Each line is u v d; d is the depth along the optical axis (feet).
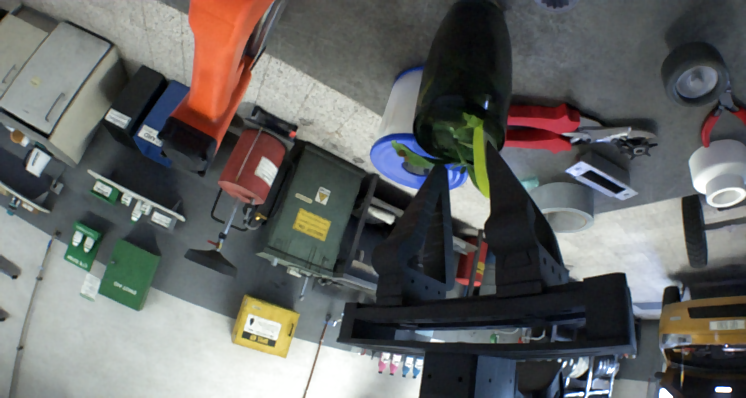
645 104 0.826
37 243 5.139
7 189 4.459
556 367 0.539
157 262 6.636
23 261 4.826
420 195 0.597
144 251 6.335
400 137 0.935
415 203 0.592
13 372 3.884
